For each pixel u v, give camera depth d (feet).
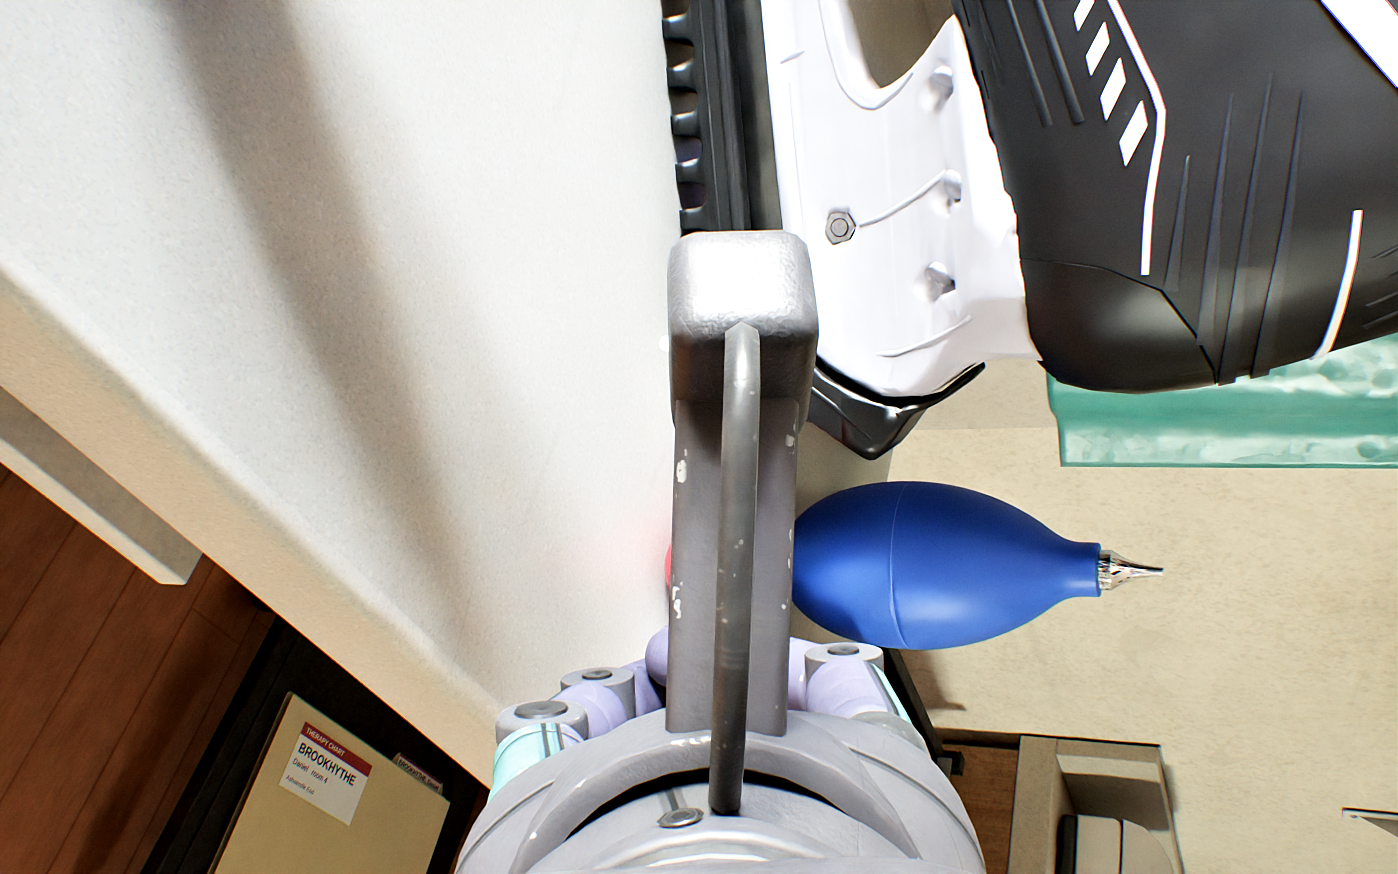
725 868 0.261
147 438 0.627
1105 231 0.923
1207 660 3.632
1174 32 0.875
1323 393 2.118
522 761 0.516
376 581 0.757
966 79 0.971
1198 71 0.873
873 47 1.740
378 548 0.759
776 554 0.389
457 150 0.841
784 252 0.376
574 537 0.972
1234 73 0.864
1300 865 4.709
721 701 0.345
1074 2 0.897
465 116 0.850
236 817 3.653
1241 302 0.901
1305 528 3.009
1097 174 0.915
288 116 0.697
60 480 1.944
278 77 0.691
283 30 0.695
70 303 0.569
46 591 3.463
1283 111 0.856
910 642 1.279
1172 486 2.997
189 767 3.902
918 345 1.061
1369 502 2.872
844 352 1.114
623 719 0.642
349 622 0.768
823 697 0.539
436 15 0.823
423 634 0.798
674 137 1.150
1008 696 4.136
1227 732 3.971
